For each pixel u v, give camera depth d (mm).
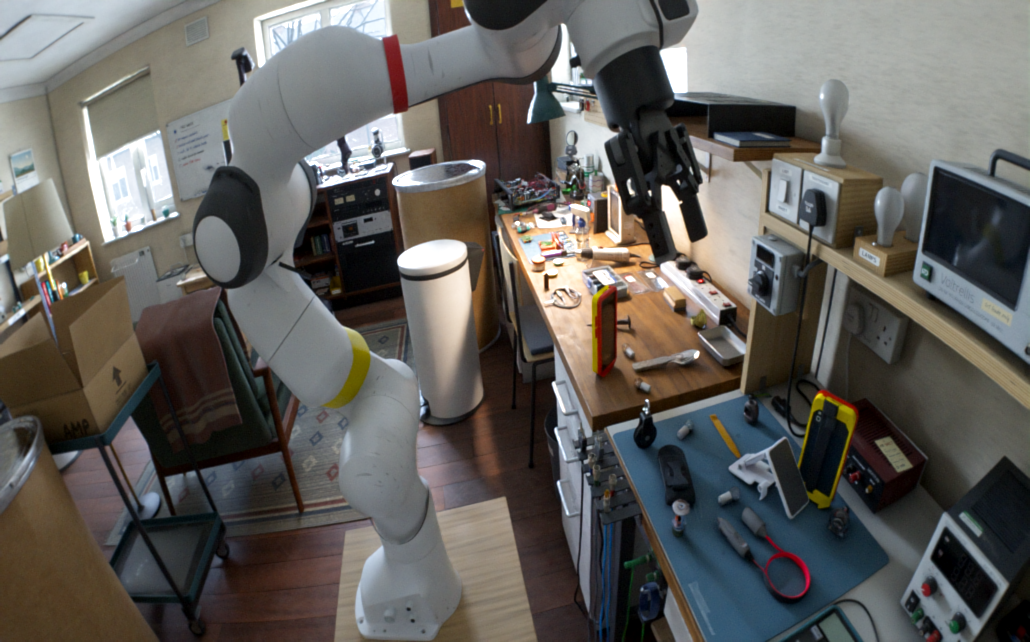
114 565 1314
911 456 653
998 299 361
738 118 924
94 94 2746
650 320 1316
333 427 2325
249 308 529
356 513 1830
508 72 502
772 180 786
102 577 907
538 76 517
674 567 667
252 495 1922
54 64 2211
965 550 392
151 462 2119
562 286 1561
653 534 728
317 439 2249
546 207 2291
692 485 771
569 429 1300
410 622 764
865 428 738
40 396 878
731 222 1352
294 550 1673
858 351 881
